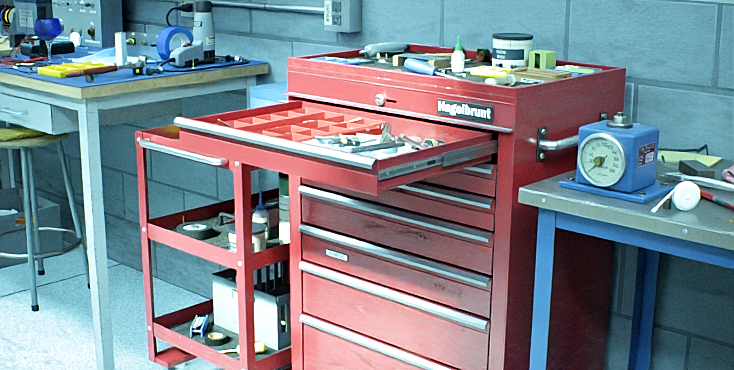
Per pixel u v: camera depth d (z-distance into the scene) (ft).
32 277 11.757
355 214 7.936
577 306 7.832
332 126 7.333
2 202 14.481
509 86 6.727
